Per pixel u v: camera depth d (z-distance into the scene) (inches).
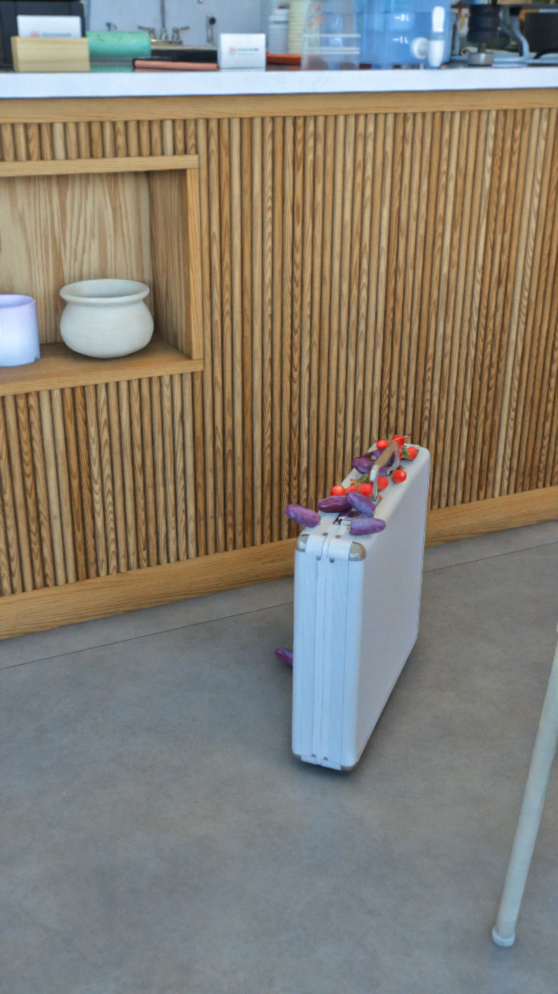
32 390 65.57
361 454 78.56
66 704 64.66
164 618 74.19
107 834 54.24
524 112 73.26
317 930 48.54
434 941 48.01
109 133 61.72
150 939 48.03
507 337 80.00
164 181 68.57
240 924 48.84
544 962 47.01
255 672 67.97
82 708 64.29
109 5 162.64
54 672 67.88
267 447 74.59
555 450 86.78
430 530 84.13
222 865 52.26
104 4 162.29
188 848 53.33
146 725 62.73
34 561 70.32
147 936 48.18
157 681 66.98
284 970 46.49
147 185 71.83
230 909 49.67
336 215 70.01
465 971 46.52
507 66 74.32
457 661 69.31
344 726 56.69
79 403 67.31
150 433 70.31
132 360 69.34
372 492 56.26
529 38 123.26
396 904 50.01
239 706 64.54
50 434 67.29
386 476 60.82
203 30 170.01
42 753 60.28
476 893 50.69
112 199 71.19
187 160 64.20
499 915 47.20
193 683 66.79
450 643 71.35
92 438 68.63
